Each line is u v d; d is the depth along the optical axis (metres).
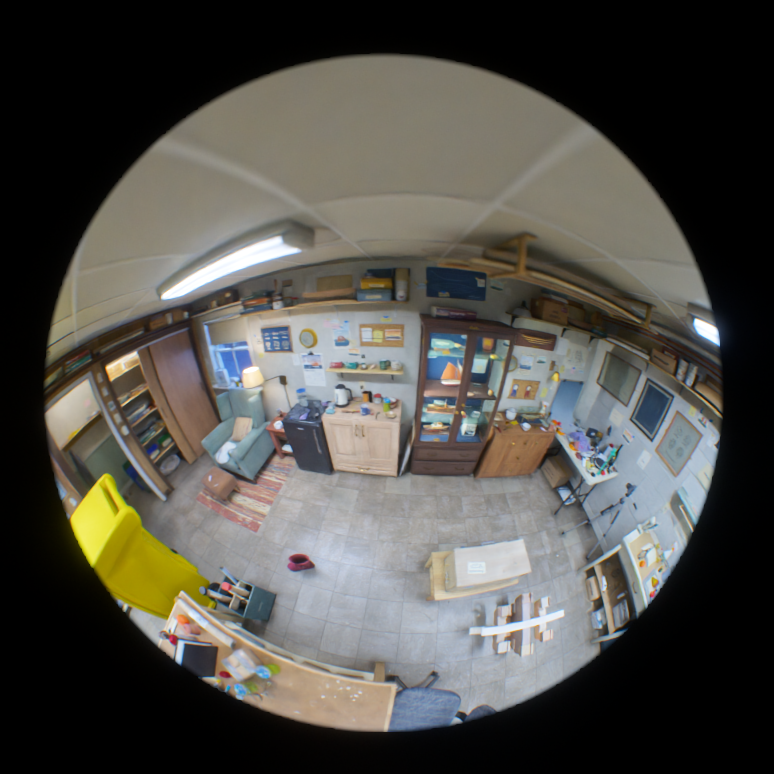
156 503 1.315
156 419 1.892
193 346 2.156
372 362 2.133
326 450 2.210
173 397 1.858
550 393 1.994
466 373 1.617
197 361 2.278
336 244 0.988
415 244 1.011
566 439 1.684
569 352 1.700
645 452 0.729
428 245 1.010
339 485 2.236
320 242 0.887
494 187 0.272
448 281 1.631
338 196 0.395
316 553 1.449
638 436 0.866
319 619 0.860
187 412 2.131
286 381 2.375
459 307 1.737
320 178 0.283
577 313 1.439
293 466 2.458
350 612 0.957
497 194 0.301
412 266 1.611
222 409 2.206
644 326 0.483
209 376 2.562
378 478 2.348
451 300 1.717
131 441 1.075
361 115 0.094
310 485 2.204
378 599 1.081
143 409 1.463
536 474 2.141
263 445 2.267
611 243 0.230
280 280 1.778
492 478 2.220
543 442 1.851
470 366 1.589
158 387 1.599
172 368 1.812
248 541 1.407
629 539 0.433
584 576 0.714
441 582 0.960
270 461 2.490
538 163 0.121
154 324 1.288
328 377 2.287
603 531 0.967
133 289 0.393
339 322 1.960
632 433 0.960
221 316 2.032
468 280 1.594
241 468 1.902
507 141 0.102
